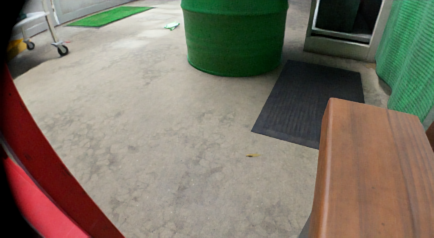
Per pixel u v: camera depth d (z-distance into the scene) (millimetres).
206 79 1078
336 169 122
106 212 514
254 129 779
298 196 571
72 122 792
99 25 1888
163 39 1555
